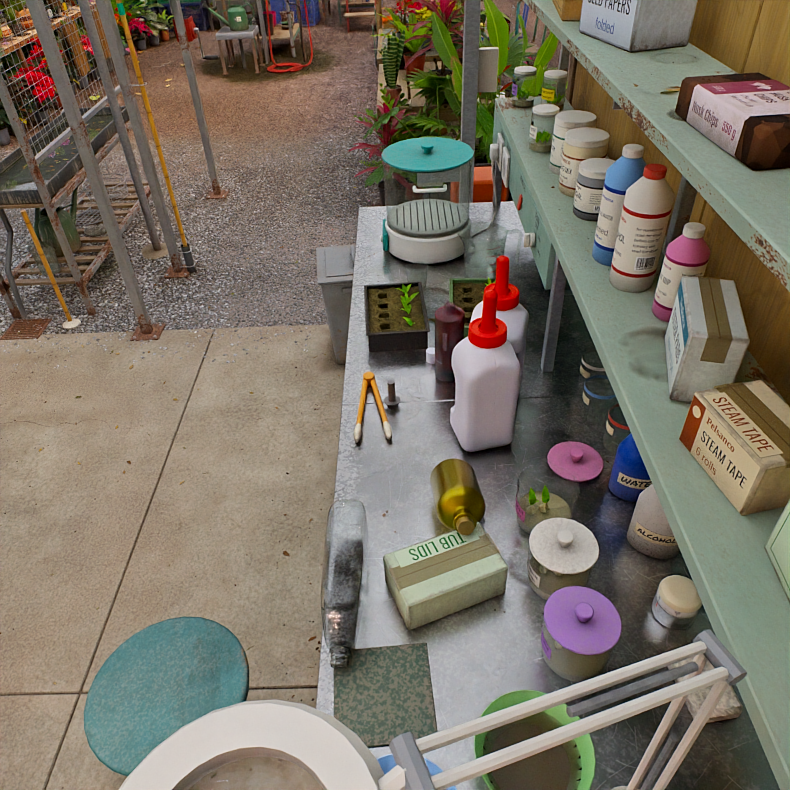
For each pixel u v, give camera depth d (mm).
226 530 2260
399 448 1290
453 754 849
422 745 422
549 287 1355
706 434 753
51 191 3070
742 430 708
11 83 2993
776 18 927
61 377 2980
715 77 784
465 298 1635
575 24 1256
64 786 1648
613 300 1068
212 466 2502
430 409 1376
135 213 3946
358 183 4619
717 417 729
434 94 4092
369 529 1137
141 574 2133
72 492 2426
